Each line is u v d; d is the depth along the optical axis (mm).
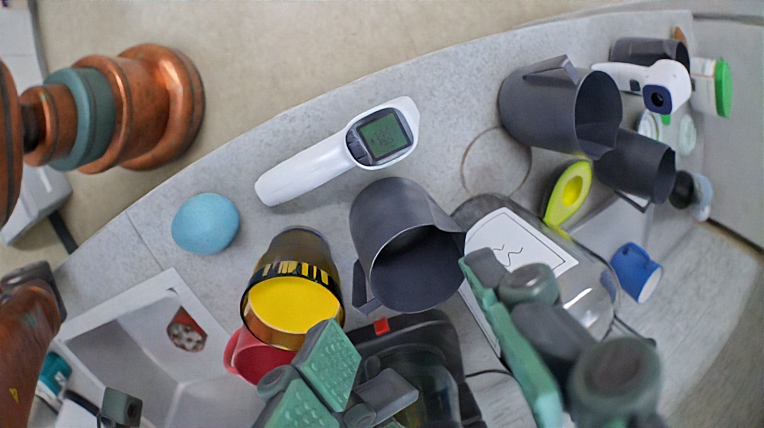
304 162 224
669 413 193
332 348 101
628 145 244
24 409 59
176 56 802
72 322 310
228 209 241
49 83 392
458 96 265
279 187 234
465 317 379
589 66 262
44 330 150
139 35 844
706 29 206
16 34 448
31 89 307
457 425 236
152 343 551
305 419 66
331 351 100
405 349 329
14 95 208
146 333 538
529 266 67
